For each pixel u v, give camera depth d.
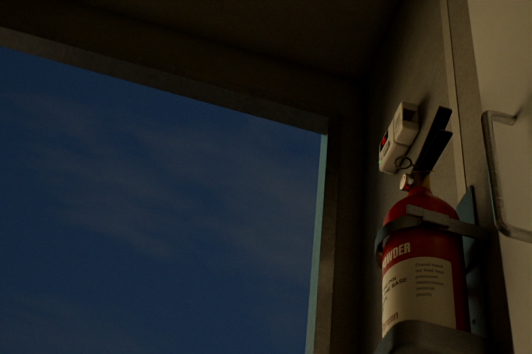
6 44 2.024
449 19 1.623
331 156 1.989
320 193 1.935
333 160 1.981
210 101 2.085
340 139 2.046
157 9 2.139
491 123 1.067
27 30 2.006
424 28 1.785
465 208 1.268
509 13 1.210
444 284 1.084
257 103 2.075
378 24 2.123
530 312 0.910
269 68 2.162
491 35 1.259
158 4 2.130
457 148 1.382
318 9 2.109
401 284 1.097
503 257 1.013
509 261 0.994
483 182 1.236
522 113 1.071
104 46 2.047
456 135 1.403
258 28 2.153
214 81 2.062
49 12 2.079
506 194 1.053
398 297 1.087
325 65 2.205
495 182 0.989
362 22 2.123
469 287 1.174
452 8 1.623
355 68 2.205
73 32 2.052
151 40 2.111
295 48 2.181
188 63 2.089
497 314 1.074
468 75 1.427
